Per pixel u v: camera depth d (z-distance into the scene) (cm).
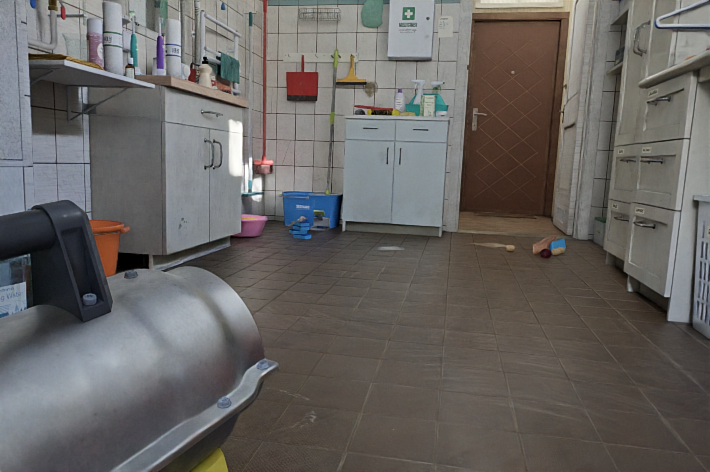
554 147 569.1
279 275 232.8
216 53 314.6
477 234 401.3
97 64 180.2
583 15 410.7
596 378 131.1
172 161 224.7
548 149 575.1
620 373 135.0
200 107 245.8
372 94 410.2
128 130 220.7
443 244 343.2
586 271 270.1
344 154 382.4
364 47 406.8
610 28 373.6
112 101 220.4
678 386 128.2
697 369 140.0
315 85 411.3
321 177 426.1
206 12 319.4
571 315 187.6
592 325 176.1
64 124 210.5
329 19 409.1
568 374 132.9
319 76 416.1
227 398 52.9
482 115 582.7
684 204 179.1
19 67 152.7
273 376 124.5
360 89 411.5
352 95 413.1
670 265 182.6
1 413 38.9
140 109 218.5
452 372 131.2
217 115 262.1
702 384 130.1
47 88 200.7
